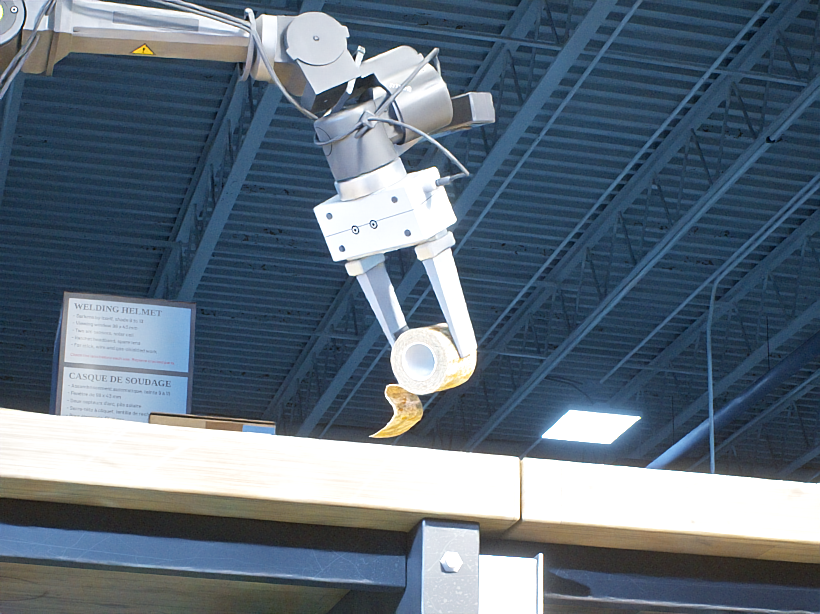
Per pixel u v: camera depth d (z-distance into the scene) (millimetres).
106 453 1385
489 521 1443
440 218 1771
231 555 1437
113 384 3920
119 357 3937
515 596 1444
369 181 1763
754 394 11979
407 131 1777
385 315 1834
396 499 1422
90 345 3933
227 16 1749
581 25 8752
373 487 1421
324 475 1415
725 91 10340
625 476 1466
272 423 3875
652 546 1499
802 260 12069
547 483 1451
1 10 1710
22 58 1719
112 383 3920
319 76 1764
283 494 1405
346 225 1798
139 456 1390
